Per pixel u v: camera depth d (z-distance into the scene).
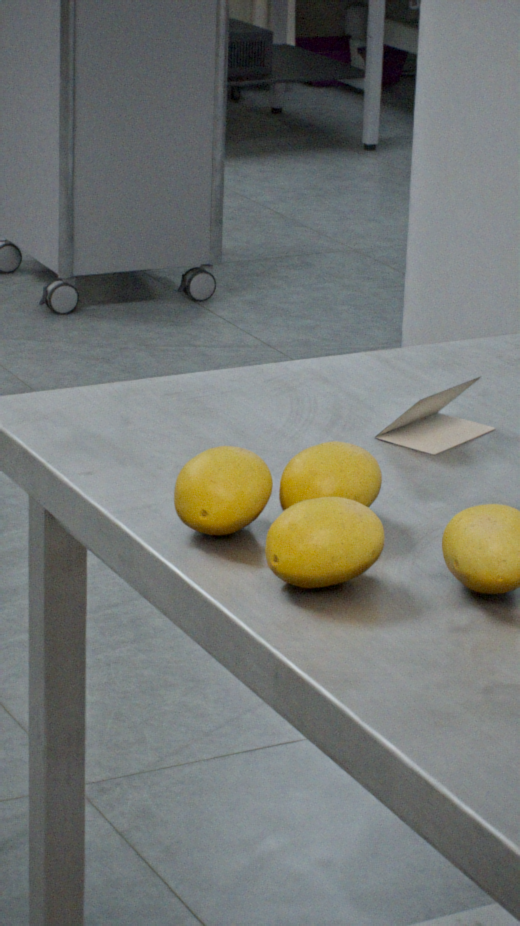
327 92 7.957
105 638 3.584
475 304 4.450
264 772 3.180
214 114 5.264
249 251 5.863
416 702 1.440
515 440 1.920
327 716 1.448
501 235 4.365
